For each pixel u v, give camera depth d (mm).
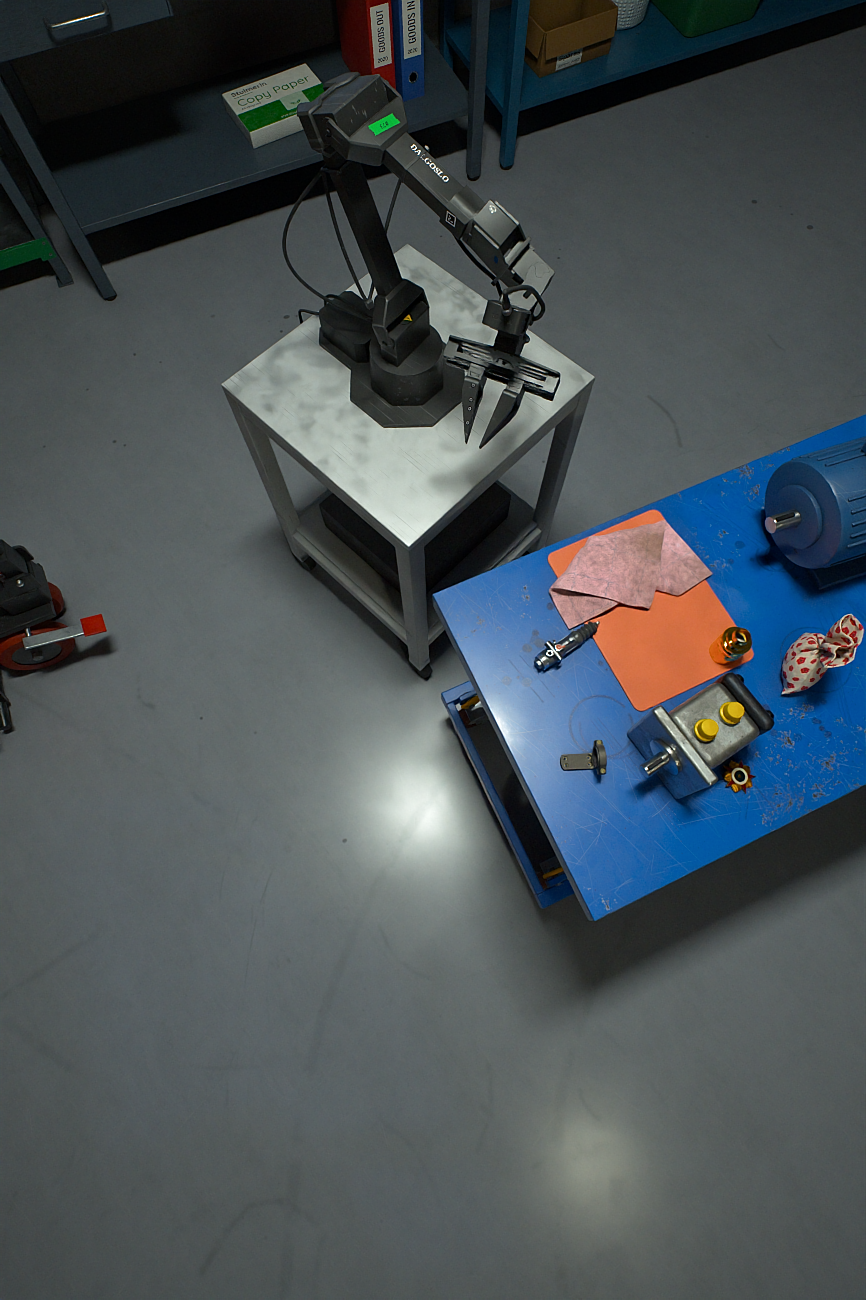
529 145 2473
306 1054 1477
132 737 1725
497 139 2486
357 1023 1497
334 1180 1398
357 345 1186
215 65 2289
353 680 1772
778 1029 1486
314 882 1600
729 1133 1420
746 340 2151
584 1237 1362
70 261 2295
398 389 1153
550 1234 1364
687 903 1576
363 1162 1409
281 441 1205
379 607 1618
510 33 2062
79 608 1850
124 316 2209
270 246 2311
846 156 2437
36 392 2106
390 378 1136
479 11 1946
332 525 1626
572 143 2474
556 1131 1424
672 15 2401
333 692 1761
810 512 914
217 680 1775
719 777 923
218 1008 1510
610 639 991
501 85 2315
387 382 1147
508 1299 1329
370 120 821
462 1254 1354
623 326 2175
